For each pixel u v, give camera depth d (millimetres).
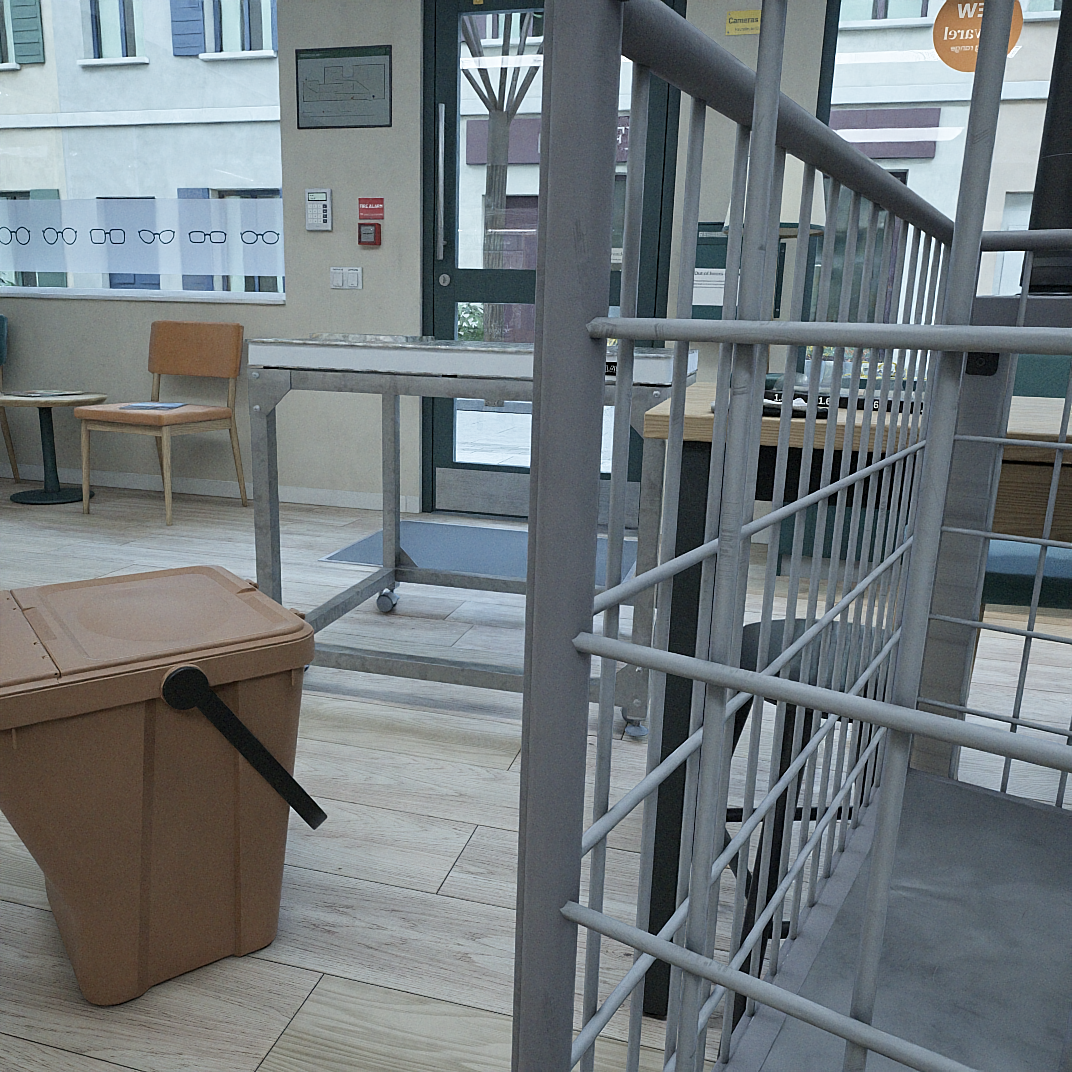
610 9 162
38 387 4438
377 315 3904
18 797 971
